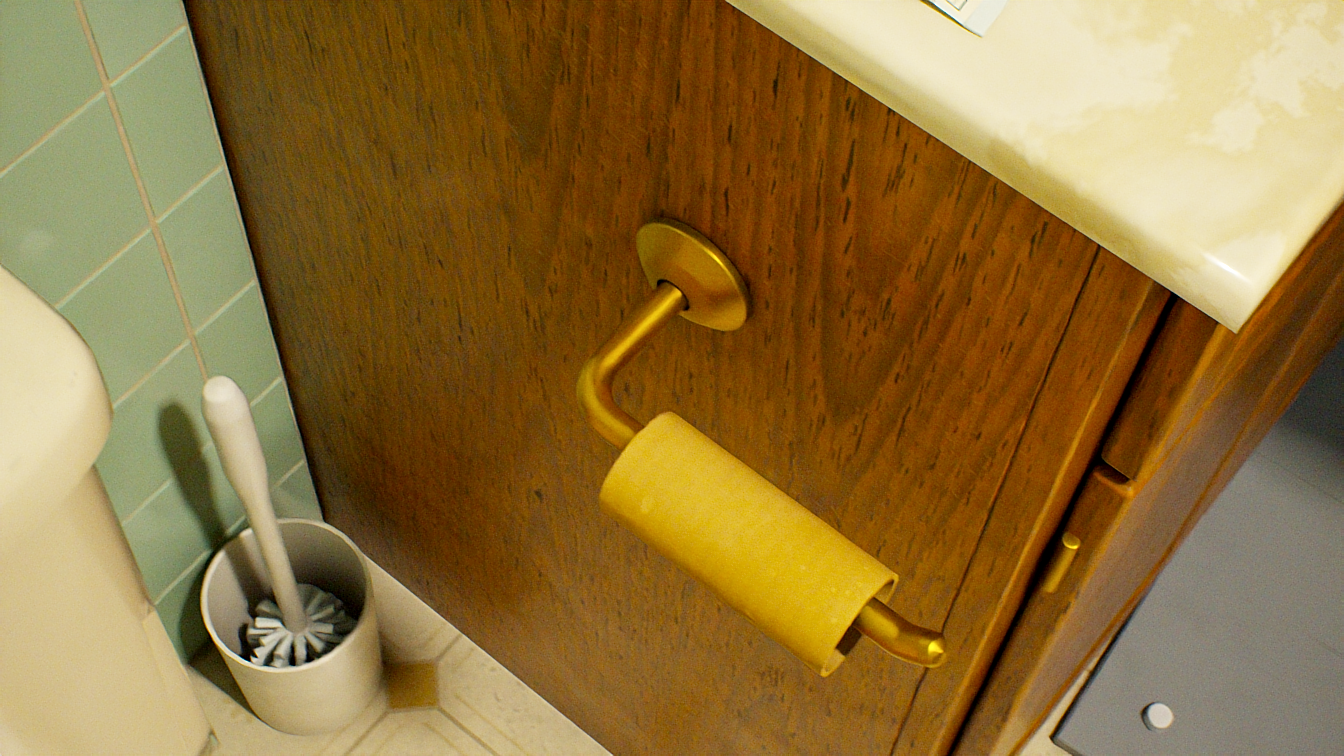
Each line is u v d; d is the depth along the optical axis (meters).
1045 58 0.569
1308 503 1.428
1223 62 0.570
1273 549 1.409
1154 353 0.656
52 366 0.612
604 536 1.043
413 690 1.348
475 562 1.230
